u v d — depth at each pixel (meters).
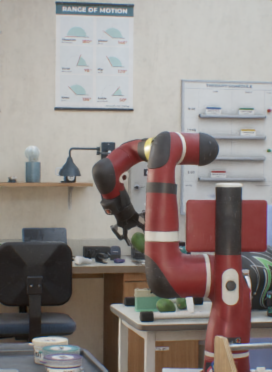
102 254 5.984
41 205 6.368
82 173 6.413
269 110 6.606
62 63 6.366
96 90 6.413
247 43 6.601
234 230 3.350
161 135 3.429
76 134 6.399
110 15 6.416
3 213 6.323
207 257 3.432
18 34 6.310
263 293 4.109
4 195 6.321
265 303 4.127
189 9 6.519
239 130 6.589
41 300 5.632
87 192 6.423
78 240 6.398
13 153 6.325
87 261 5.920
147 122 6.486
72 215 6.408
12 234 6.338
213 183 6.565
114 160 3.787
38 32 6.334
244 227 3.407
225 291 3.345
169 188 3.396
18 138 6.328
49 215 6.380
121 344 4.251
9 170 6.323
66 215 6.401
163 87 6.500
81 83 6.393
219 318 3.352
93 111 6.416
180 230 6.548
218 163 6.568
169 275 3.384
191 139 3.458
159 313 3.845
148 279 3.421
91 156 6.421
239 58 6.593
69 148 6.393
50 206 6.379
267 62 6.631
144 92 6.476
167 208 3.396
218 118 6.560
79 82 6.390
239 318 3.349
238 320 3.346
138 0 6.452
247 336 3.365
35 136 6.349
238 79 6.596
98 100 6.417
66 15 6.362
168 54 6.500
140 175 6.407
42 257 5.623
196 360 5.985
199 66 6.542
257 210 3.412
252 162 6.613
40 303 5.606
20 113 6.326
